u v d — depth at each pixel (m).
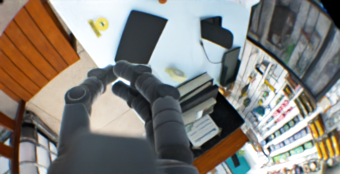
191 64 0.457
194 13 0.277
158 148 0.098
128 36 0.257
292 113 1.314
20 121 0.383
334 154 0.559
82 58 0.869
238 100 2.634
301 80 0.402
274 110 1.693
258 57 1.308
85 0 0.144
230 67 0.559
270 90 1.592
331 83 0.211
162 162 0.081
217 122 0.664
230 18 0.325
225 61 0.502
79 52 0.811
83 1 0.143
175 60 0.407
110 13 0.197
